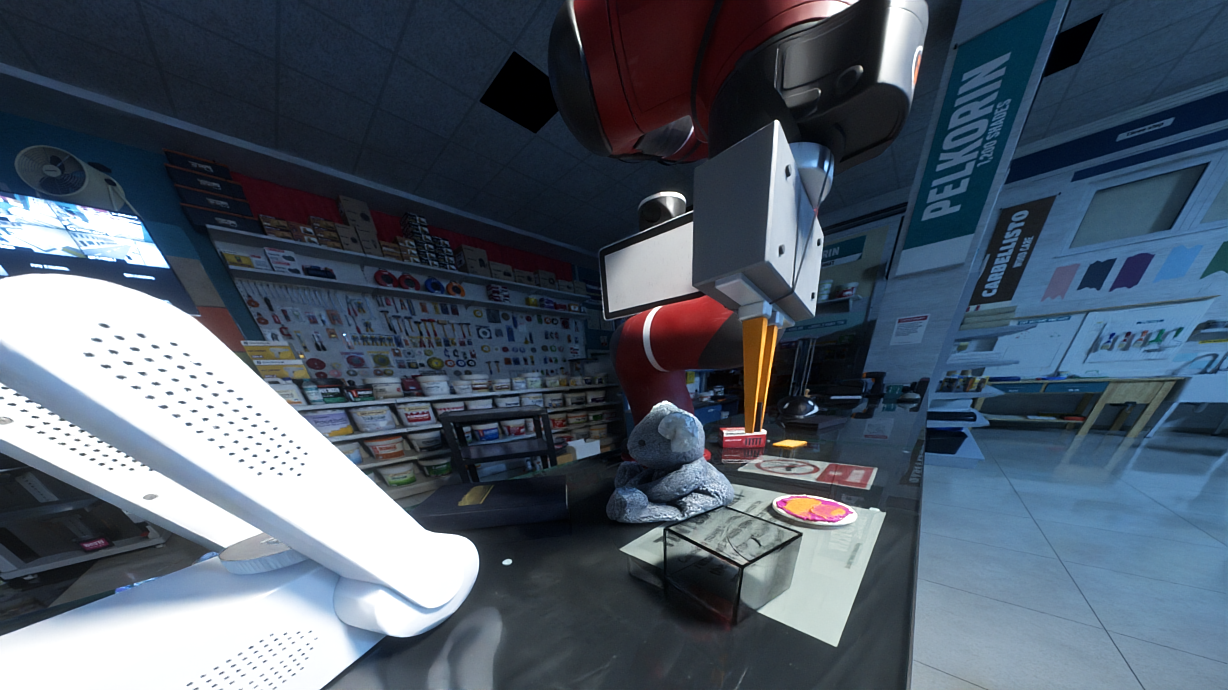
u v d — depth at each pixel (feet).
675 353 1.590
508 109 8.862
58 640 0.483
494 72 7.803
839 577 0.952
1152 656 3.335
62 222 6.797
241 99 8.111
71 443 0.553
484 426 11.209
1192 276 10.686
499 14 6.597
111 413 0.335
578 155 10.848
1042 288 12.696
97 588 5.789
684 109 0.743
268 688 0.575
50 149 7.143
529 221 15.039
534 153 10.631
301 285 11.984
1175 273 10.852
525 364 19.388
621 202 13.892
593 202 13.761
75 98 7.632
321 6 6.282
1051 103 9.818
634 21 0.611
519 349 18.910
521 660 0.733
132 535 7.249
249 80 7.648
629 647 0.751
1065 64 8.502
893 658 0.683
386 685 0.691
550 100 8.658
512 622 0.852
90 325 0.317
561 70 0.690
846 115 0.539
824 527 1.254
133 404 0.343
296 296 11.925
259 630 0.560
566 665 0.713
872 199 14.779
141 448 0.389
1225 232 10.087
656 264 1.804
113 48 6.796
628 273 1.931
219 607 0.538
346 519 0.554
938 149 7.508
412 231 13.050
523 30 6.917
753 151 0.509
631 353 1.746
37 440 0.525
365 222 12.214
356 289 12.806
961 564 5.012
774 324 0.762
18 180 8.179
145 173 9.375
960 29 6.754
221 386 0.404
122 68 7.206
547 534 1.337
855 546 1.110
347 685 0.696
